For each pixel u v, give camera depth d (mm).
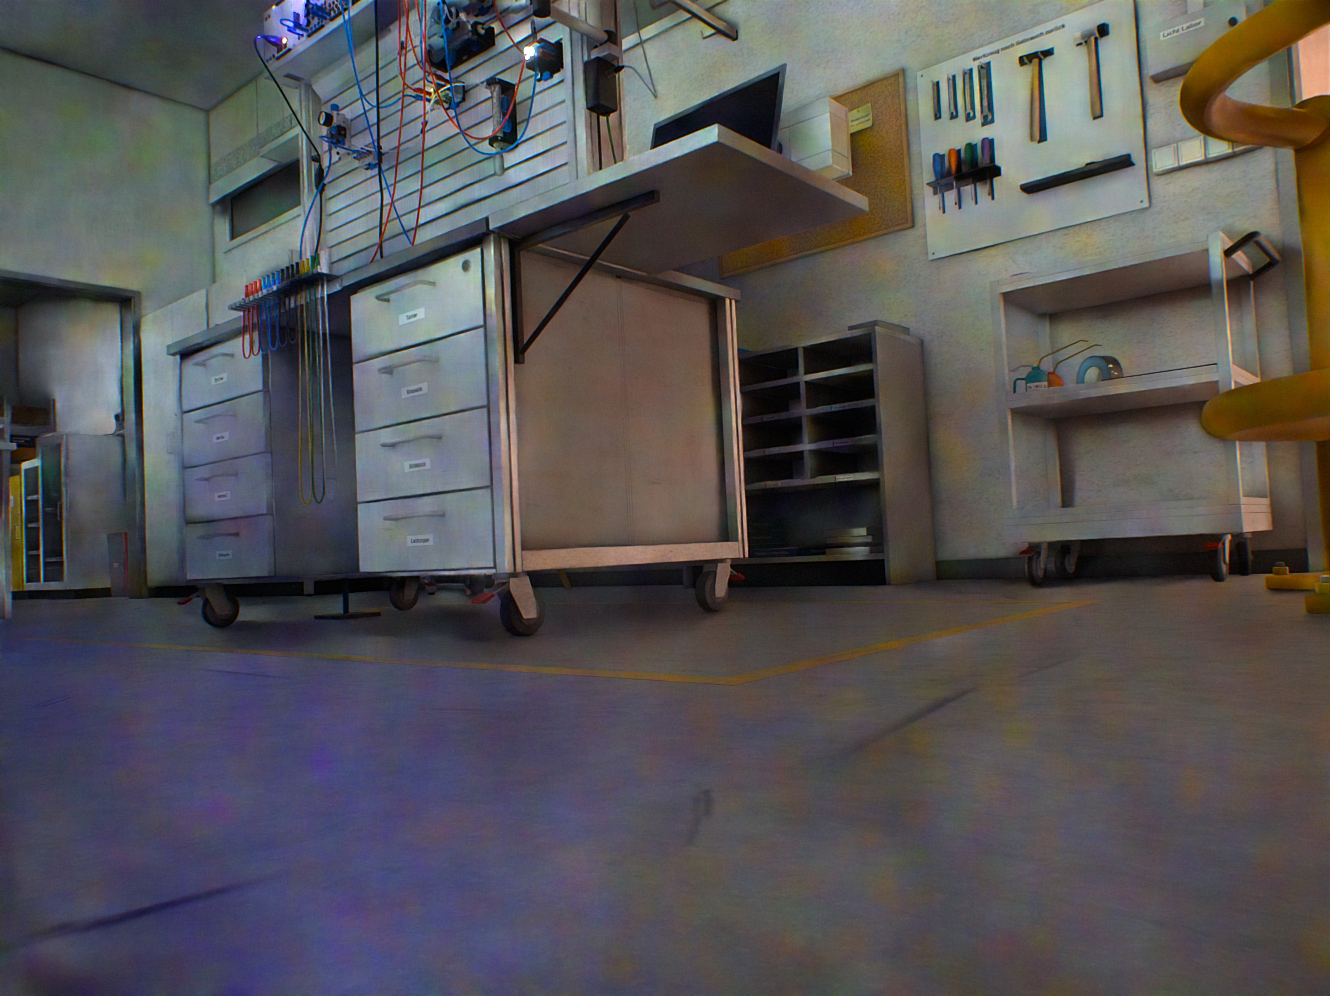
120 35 6236
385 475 2090
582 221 1785
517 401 1929
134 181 6886
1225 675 992
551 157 2340
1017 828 512
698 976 354
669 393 2288
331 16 2743
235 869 508
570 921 413
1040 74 3298
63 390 9291
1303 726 730
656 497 2227
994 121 3401
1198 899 403
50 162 6487
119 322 8385
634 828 547
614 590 4038
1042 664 1142
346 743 854
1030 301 3071
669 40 4392
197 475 2672
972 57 3453
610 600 3201
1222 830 492
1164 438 3062
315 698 1157
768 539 3854
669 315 2308
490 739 839
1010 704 885
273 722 991
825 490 3848
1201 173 2997
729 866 474
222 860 525
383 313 2098
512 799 627
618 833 539
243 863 518
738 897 432
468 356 1909
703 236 1939
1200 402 2996
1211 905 396
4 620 4040
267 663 1620
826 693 1003
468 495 1907
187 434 2713
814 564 3517
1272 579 2157
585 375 2079
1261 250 2671
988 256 3432
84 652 2062
